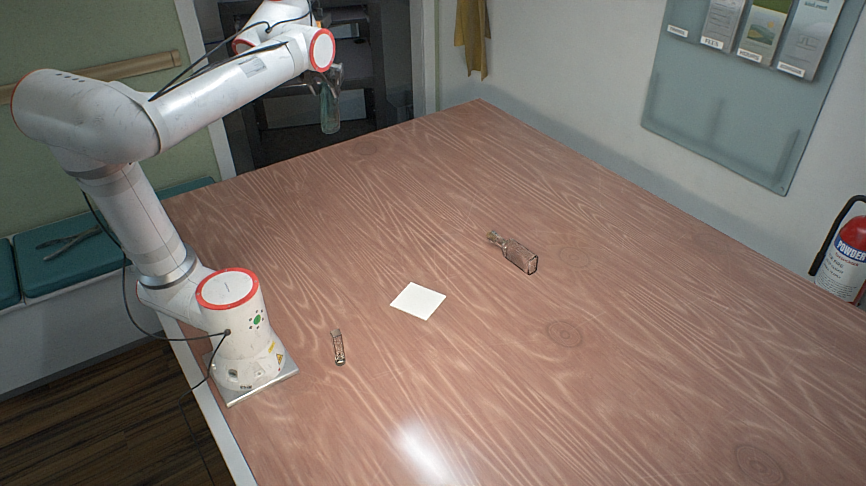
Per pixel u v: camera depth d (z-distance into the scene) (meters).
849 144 1.540
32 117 0.885
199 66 2.385
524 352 1.303
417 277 1.501
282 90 2.750
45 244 2.157
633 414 1.174
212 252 1.591
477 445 1.125
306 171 1.907
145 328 2.338
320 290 1.468
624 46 2.030
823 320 1.365
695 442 1.124
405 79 4.459
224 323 1.124
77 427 2.116
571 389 1.223
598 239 1.611
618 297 1.434
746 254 1.552
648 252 1.565
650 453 1.107
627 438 1.132
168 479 1.954
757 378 1.238
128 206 1.018
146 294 1.196
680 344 1.314
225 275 1.175
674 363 1.273
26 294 2.020
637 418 1.167
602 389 1.222
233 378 1.212
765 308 1.397
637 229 1.643
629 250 1.572
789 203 1.731
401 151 1.998
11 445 2.063
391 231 1.652
